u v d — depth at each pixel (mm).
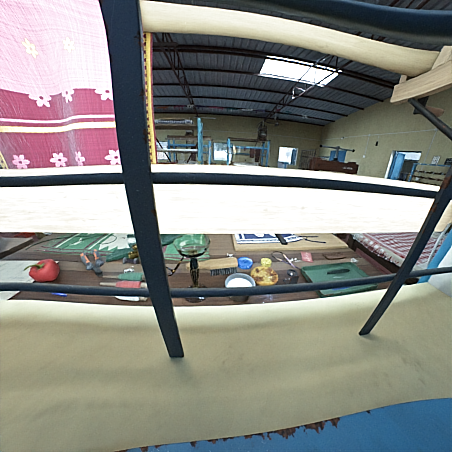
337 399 153
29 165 370
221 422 137
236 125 8740
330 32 327
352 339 220
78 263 578
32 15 275
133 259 605
